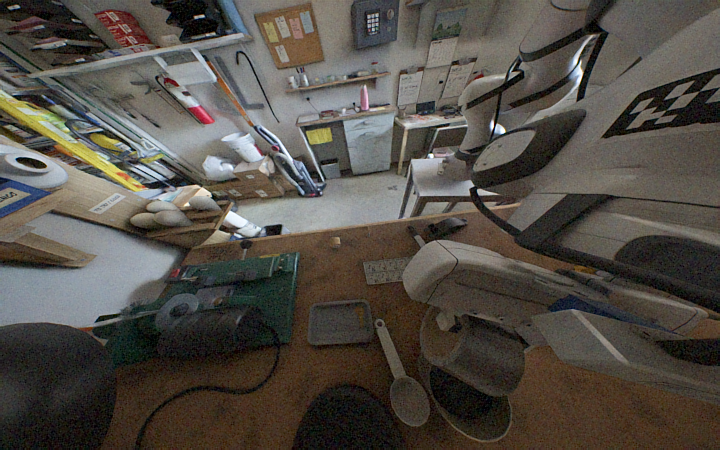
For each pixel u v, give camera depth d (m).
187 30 1.050
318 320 0.343
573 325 0.074
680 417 0.213
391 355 0.281
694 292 0.052
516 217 0.127
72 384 0.074
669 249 0.065
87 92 1.301
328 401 0.252
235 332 0.258
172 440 0.255
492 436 0.188
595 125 0.098
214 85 1.377
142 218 0.424
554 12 0.263
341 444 0.220
